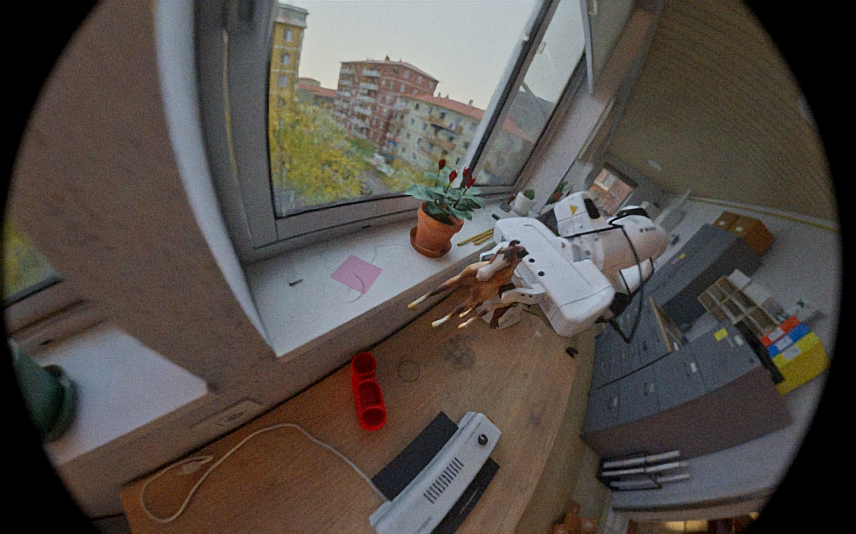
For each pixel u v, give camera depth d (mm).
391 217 517
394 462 324
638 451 749
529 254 237
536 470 377
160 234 71
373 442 364
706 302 1039
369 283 370
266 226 289
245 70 130
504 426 463
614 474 758
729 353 435
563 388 602
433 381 517
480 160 619
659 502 420
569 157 906
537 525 612
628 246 206
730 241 811
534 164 1036
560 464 919
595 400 1240
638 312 152
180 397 135
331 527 209
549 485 806
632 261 217
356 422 385
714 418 397
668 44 445
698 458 420
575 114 788
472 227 676
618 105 1302
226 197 209
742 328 419
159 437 127
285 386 331
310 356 323
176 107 55
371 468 321
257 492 208
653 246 207
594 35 335
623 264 212
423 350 579
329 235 408
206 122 136
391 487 284
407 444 380
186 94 71
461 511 269
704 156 1077
